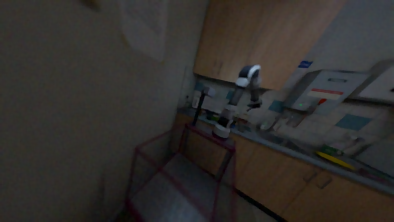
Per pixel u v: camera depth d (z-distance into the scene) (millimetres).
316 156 1105
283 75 1089
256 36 1085
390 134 1249
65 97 384
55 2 325
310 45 1002
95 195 661
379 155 1197
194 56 1262
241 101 1540
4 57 293
